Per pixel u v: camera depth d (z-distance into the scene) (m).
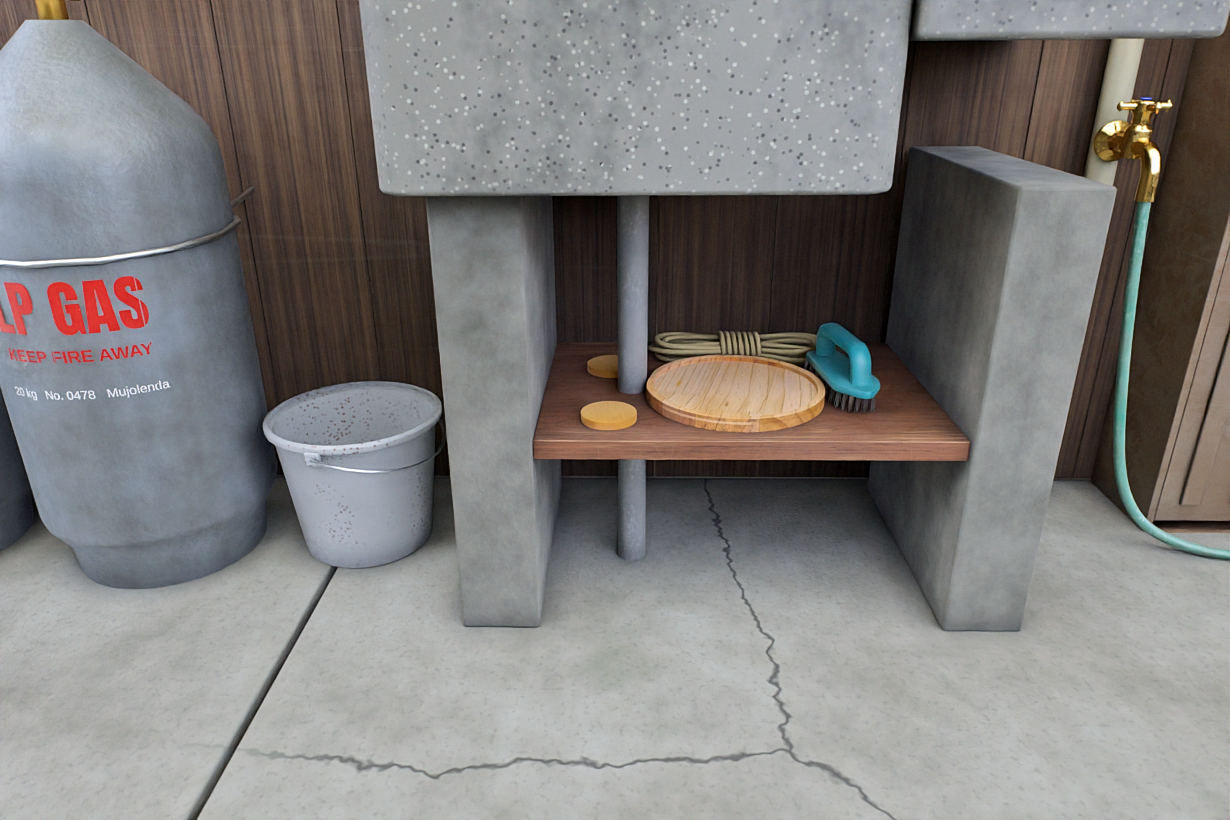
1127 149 1.165
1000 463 1.018
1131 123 1.263
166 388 1.104
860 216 1.324
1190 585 1.205
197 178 1.081
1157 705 0.988
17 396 1.089
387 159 0.852
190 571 1.227
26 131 0.963
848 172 0.844
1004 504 1.039
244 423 1.214
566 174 0.850
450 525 1.370
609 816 0.852
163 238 1.053
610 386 1.193
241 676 1.045
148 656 1.080
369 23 0.806
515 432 1.017
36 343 1.042
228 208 1.163
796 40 0.798
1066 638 1.100
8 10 1.238
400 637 1.112
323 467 1.171
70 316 1.029
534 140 0.839
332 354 1.433
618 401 1.142
